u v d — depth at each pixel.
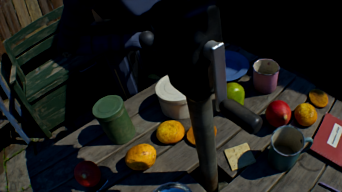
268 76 0.600
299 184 0.401
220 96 0.275
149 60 2.029
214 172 0.453
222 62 0.248
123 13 0.714
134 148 0.516
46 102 1.617
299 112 0.527
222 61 0.247
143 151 0.504
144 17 1.790
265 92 0.641
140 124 0.661
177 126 0.586
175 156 0.551
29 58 1.739
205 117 0.338
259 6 1.887
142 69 1.105
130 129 0.611
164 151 0.577
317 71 1.661
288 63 1.848
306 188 0.385
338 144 0.423
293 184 0.408
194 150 0.554
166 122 0.600
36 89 1.514
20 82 1.853
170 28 0.237
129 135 0.611
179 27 0.224
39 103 1.572
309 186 0.385
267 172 0.456
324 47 1.466
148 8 0.743
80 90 1.754
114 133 0.581
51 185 0.528
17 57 1.737
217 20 0.239
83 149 0.622
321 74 1.630
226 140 0.560
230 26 2.379
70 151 0.624
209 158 0.410
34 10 1.660
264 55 2.028
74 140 0.657
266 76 0.602
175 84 0.305
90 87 1.798
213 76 0.255
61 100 1.685
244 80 0.717
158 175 0.517
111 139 0.604
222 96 0.277
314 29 1.479
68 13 0.608
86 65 1.672
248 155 0.502
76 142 0.649
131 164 0.504
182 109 0.619
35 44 1.811
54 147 0.646
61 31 0.690
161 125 0.596
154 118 0.669
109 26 0.853
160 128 0.589
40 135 1.777
